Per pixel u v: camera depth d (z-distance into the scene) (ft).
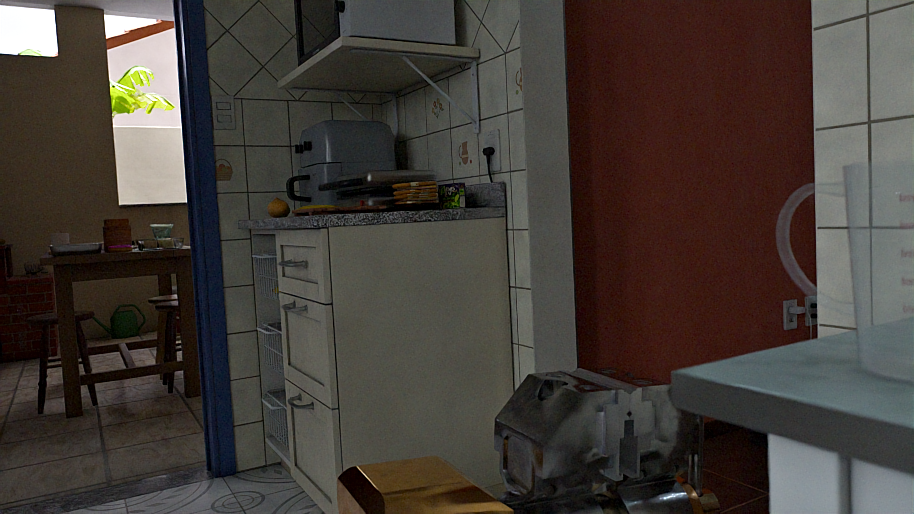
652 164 7.524
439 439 5.936
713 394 1.347
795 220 8.836
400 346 5.724
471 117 6.674
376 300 5.604
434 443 5.912
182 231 19.045
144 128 26.826
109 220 10.990
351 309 5.496
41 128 17.299
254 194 7.768
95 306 18.010
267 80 7.808
